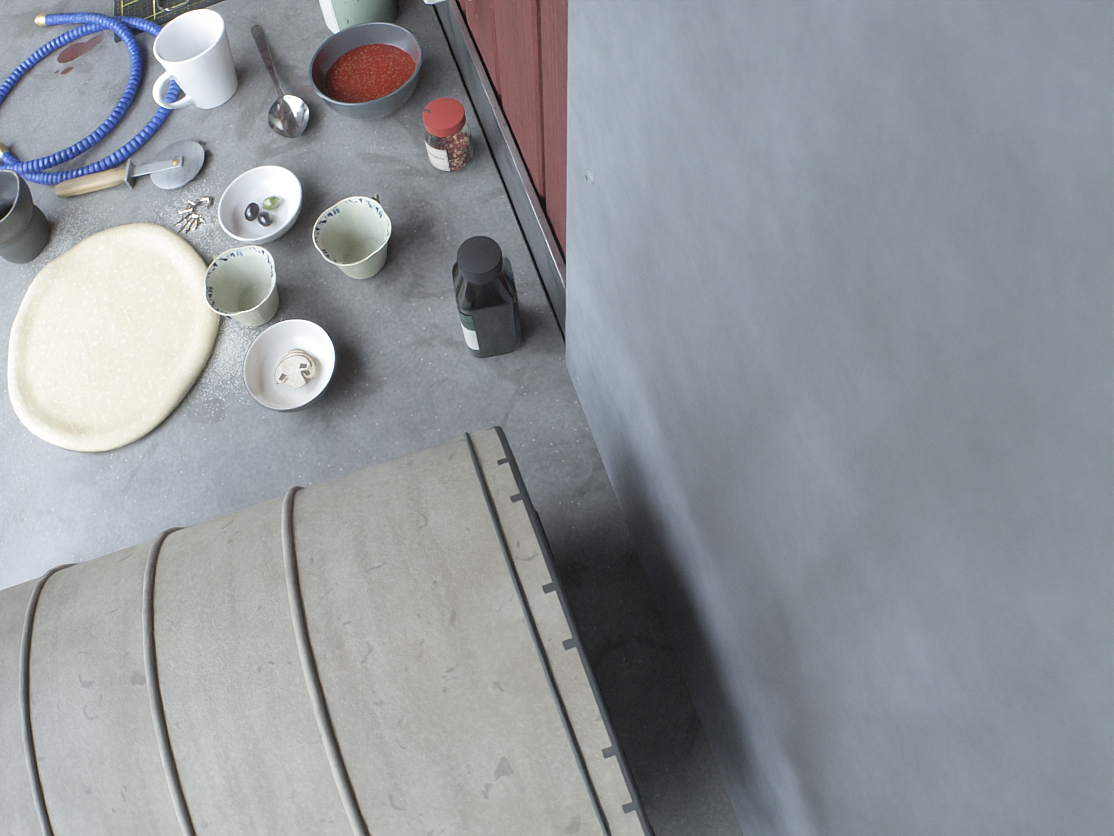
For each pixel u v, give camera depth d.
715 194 0.295
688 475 0.475
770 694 0.442
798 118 0.215
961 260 0.166
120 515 0.768
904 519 0.231
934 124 0.158
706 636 0.568
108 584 0.503
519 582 0.471
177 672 0.452
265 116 0.927
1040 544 0.166
